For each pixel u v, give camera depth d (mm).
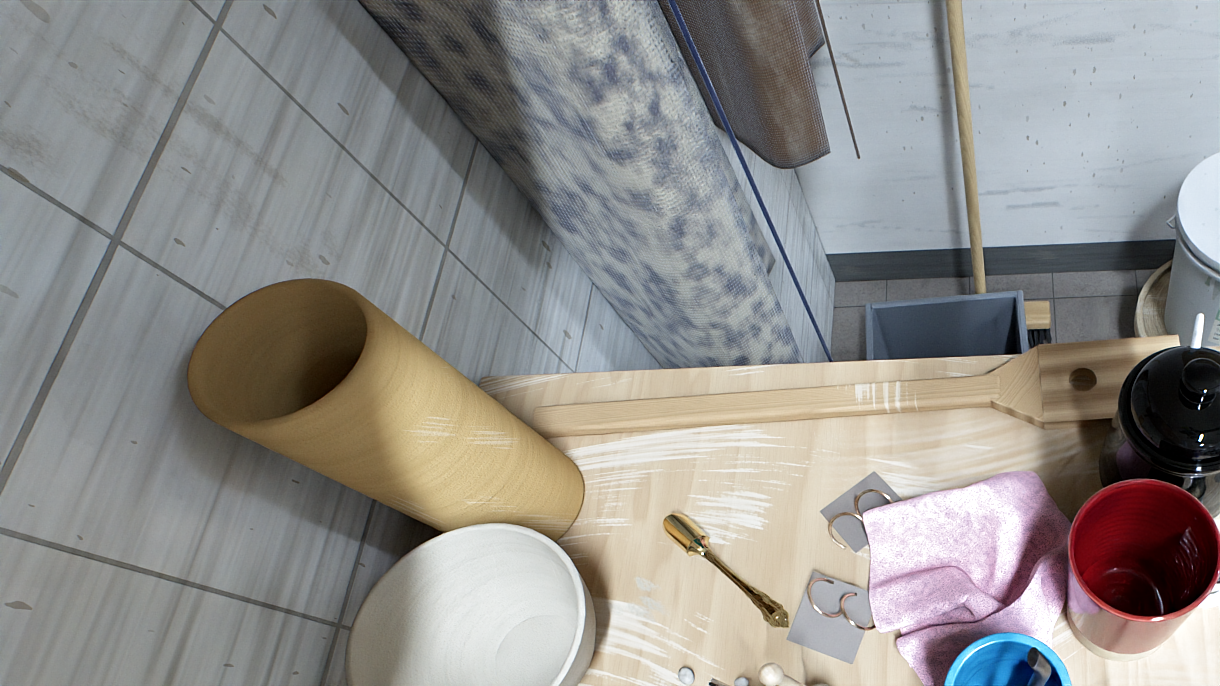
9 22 292
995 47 1140
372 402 344
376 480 377
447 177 516
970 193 1223
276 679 386
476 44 462
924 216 1452
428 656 428
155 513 335
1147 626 358
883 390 510
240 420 326
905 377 527
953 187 1388
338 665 421
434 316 500
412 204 485
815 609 444
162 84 344
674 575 481
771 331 710
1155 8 1092
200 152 359
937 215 1451
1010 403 505
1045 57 1157
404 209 478
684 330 670
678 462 509
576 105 474
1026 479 491
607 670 461
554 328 629
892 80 1185
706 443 514
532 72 465
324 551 415
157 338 339
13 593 288
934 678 452
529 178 565
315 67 421
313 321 371
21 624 290
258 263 385
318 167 420
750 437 514
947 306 1360
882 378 528
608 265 628
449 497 408
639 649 465
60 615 301
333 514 421
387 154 467
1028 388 509
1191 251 1160
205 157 362
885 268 1582
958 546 476
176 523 343
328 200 425
